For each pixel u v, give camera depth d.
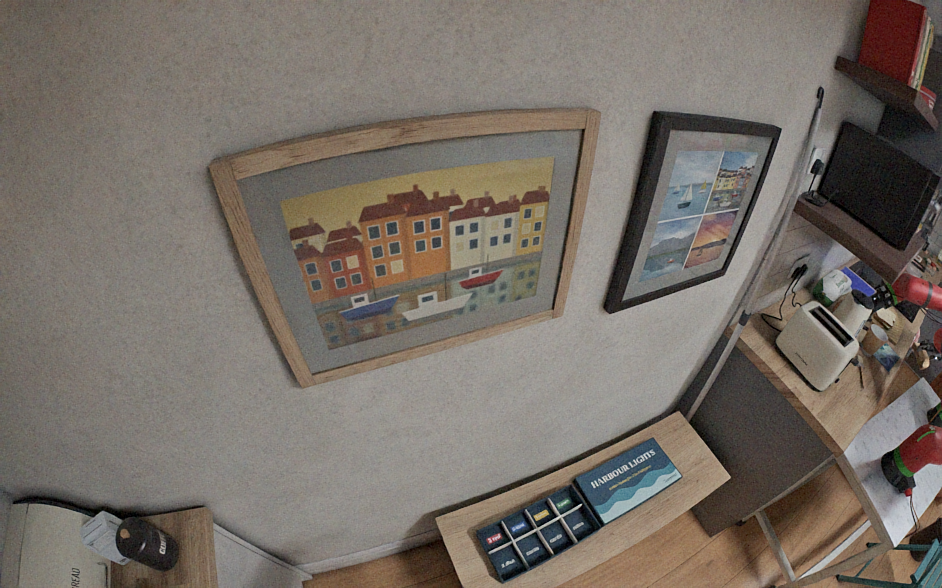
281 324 0.487
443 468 1.017
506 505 1.184
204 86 0.286
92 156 0.264
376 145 0.386
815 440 0.876
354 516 1.047
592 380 1.001
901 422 0.909
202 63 0.270
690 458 1.276
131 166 0.296
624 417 1.328
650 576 1.304
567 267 0.630
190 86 0.279
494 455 1.083
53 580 0.362
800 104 0.611
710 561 1.309
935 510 1.082
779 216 0.877
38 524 0.422
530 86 0.424
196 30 0.246
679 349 1.129
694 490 1.174
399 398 0.730
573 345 0.843
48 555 0.392
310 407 0.652
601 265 0.699
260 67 0.301
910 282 0.837
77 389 0.413
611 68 0.438
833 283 1.210
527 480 1.371
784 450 1.002
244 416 0.603
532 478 1.378
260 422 0.628
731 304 1.095
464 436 0.932
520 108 0.440
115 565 0.539
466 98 0.409
